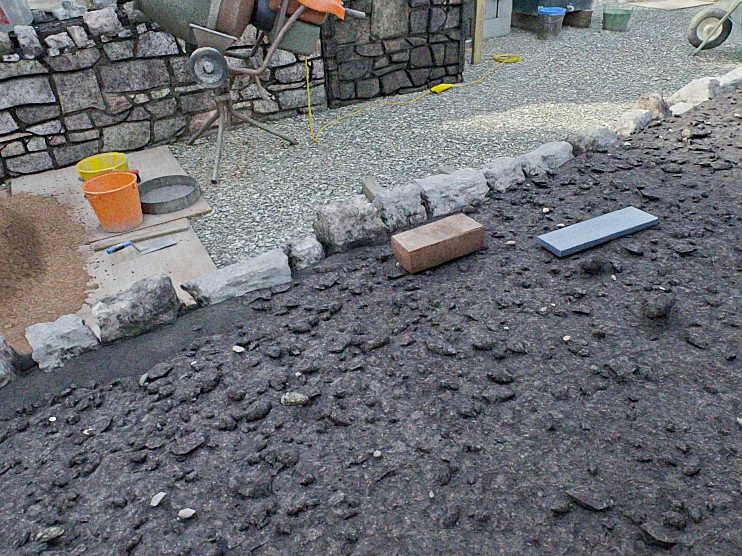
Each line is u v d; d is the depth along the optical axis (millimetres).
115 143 3778
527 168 1785
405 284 1277
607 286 1171
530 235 1409
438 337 1086
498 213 1551
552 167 1813
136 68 3648
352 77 4453
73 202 3203
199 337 1189
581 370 952
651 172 1669
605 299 1126
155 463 871
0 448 958
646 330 1032
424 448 827
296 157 3647
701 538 651
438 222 1375
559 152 1837
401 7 4372
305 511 767
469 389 948
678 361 938
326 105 4477
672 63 5235
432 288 1252
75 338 1135
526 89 4724
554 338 1032
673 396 867
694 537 655
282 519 759
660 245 1297
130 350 1151
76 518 808
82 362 1123
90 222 2980
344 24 4205
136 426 975
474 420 881
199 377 1063
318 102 4437
